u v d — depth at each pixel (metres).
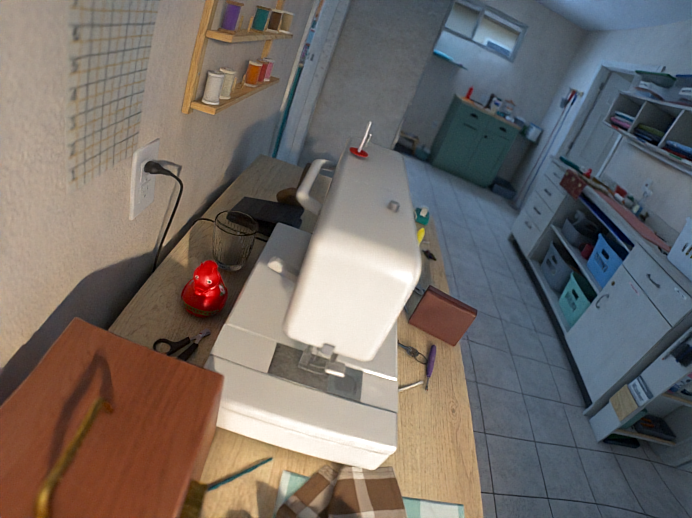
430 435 0.536
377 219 0.377
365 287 0.339
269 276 0.595
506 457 1.412
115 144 0.352
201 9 0.481
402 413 0.557
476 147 4.279
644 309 1.584
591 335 1.928
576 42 3.838
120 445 0.262
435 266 0.964
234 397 0.404
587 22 3.419
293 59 1.255
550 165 2.976
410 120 4.709
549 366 2.046
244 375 0.433
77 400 0.275
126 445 0.264
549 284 2.669
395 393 0.491
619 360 1.640
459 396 0.622
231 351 0.455
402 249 0.342
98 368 0.310
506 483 1.298
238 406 0.399
